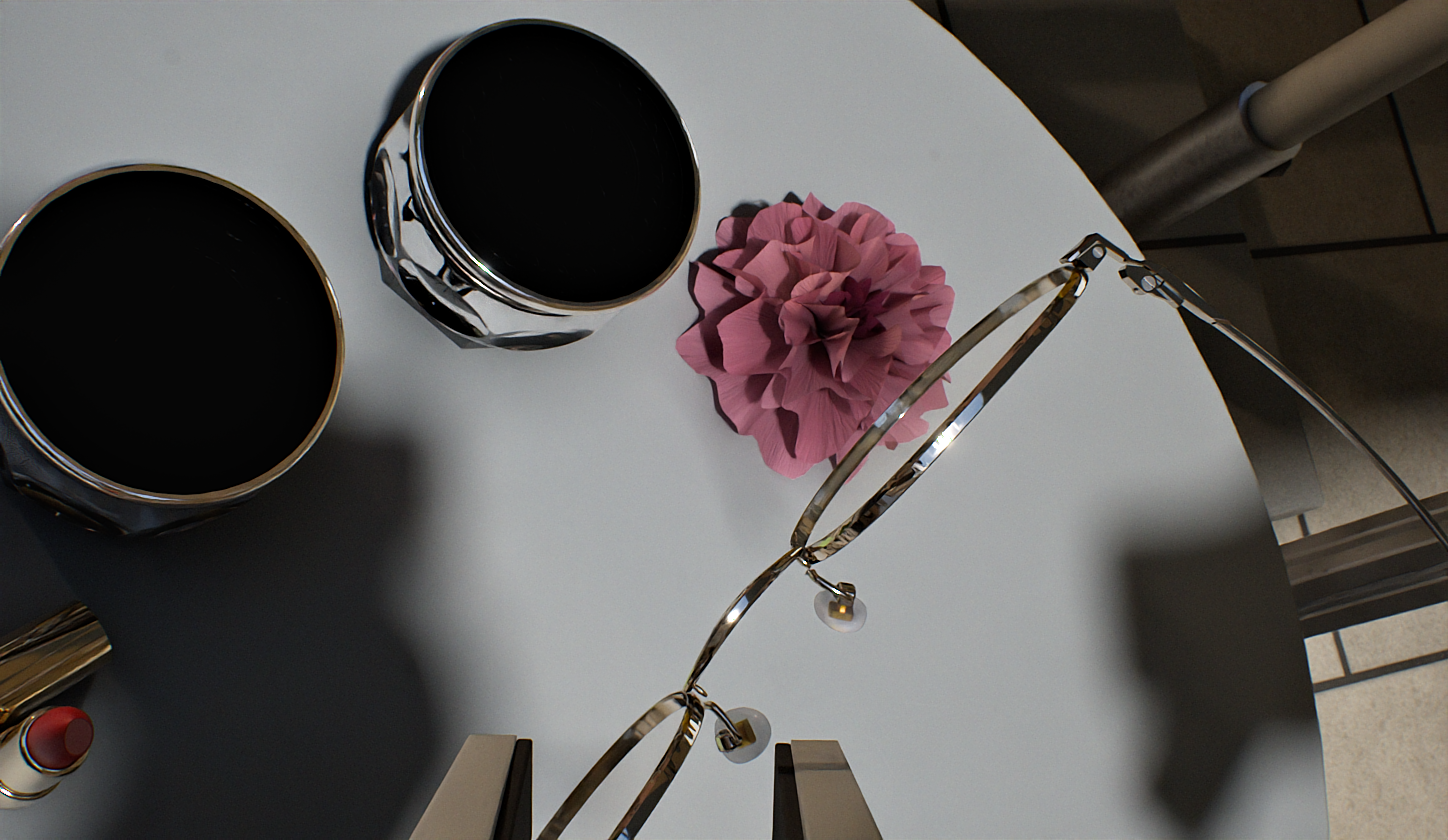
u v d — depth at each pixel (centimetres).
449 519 58.1
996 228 71.7
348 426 57.4
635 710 59.3
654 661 60.0
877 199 69.4
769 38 69.0
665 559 61.2
